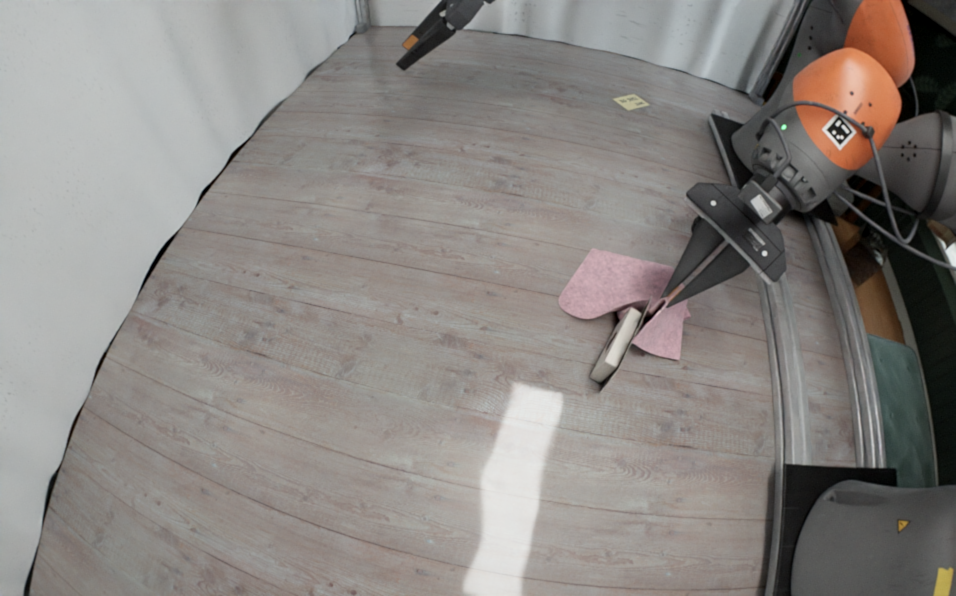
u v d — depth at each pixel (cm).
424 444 44.9
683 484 41.4
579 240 60.4
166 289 56.0
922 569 14.3
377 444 44.9
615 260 57.4
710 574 35.1
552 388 48.4
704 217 39.6
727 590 33.6
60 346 40.9
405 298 55.0
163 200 57.2
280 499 41.0
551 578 36.7
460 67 89.4
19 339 33.0
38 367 36.3
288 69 80.6
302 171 69.2
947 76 61.7
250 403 47.0
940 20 54.3
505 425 46.1
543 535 39.3
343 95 83.2
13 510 29.4
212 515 39.2
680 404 46.7
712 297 55.1
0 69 21.1
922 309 87.9
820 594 24.7
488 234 60.8
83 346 45.5
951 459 59.2
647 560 36.9
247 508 40.1
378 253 59.0
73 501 37.1
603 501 41.0
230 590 34.5
